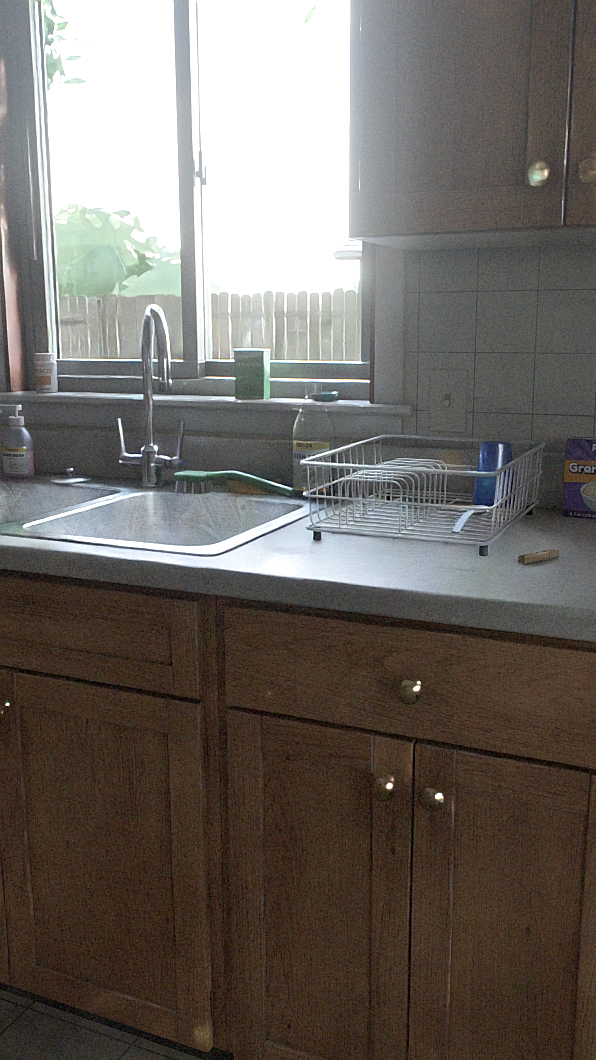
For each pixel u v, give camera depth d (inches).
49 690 60.28
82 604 57.90
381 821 52.29
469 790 49.81
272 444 76.15
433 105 54.98
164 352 68.66
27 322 87.97
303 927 56.08
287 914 56.38
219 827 57.79
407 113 55.65
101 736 59.60
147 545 57.25
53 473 85.77
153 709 57.21
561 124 52.15
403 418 72.49
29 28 82.35
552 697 47.04
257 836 55.86
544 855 49.08
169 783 57.82
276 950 57.21
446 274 69.12
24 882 64.39
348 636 50.97
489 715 48.56
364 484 67.12
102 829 61.02
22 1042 67.47
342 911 54.76
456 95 54.36
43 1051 66.62
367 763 51.97
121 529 73.20
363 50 55.73
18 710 61.86
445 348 70.16
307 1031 57.41
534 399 68.25
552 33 51.48
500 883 50.39
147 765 58.55
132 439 81.45
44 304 87.11
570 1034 50.39
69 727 60.53
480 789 49.55
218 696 56.09
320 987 56.40
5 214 84.65
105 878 61.71
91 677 58.69
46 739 61.52
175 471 80.30
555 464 67.42
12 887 64.95
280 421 76.32
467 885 51.20
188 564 53.10
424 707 49.95
